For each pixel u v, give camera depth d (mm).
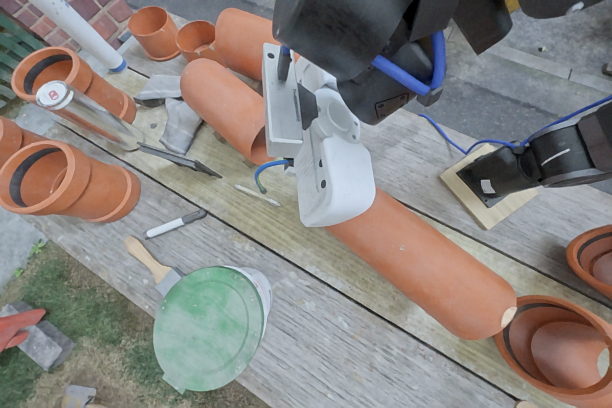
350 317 337
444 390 305
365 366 318
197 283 240
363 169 161
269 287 333
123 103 438
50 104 300
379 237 244
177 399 967
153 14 489
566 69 1354
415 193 387
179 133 415
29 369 1024
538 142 270
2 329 890
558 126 250
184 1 1700
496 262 349
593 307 325
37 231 1219
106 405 919
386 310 337
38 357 976
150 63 504
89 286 1123
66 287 1120
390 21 83
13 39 1288
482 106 1313
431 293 234
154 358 1003
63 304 1104
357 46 89
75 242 391
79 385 1000
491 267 347
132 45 522
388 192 390
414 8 87
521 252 352
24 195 316
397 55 102
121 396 979
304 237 374
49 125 466
